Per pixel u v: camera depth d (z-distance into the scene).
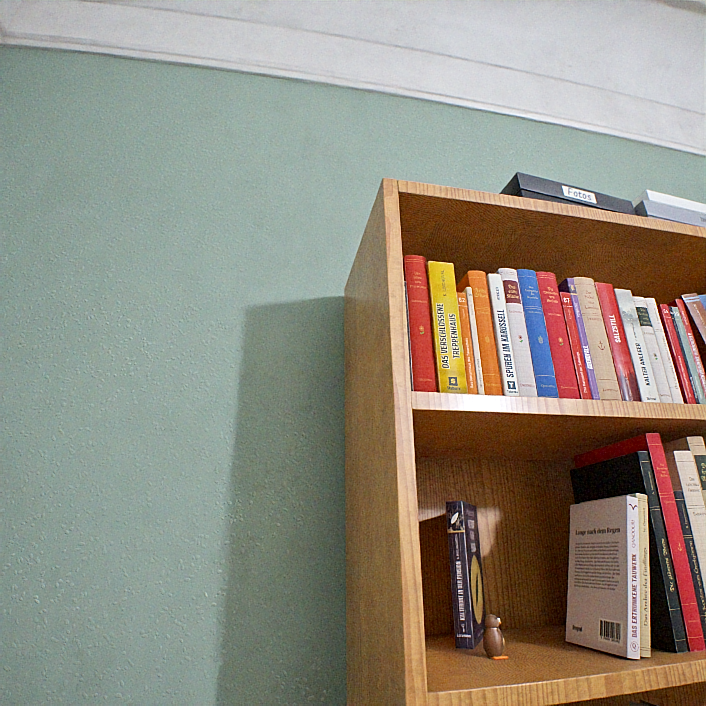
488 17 1.343
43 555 0.684
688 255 0.786
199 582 0.712
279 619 0.713
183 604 0.696
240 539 0.747
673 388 0.658
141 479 0.753
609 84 1.416
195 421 0.804
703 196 1.314
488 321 0.638
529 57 1.372
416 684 0.422
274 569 0.740
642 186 1.272
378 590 0.534
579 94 1.382
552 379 0.619
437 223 0.710
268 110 1.111
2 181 0.908
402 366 0.543
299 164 1.064
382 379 0.580
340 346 0.910
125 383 0.806
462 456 0.812
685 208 0.926
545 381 0.615
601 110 1.373
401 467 0.498
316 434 0.836
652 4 1.338
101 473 0.744
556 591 0.776
